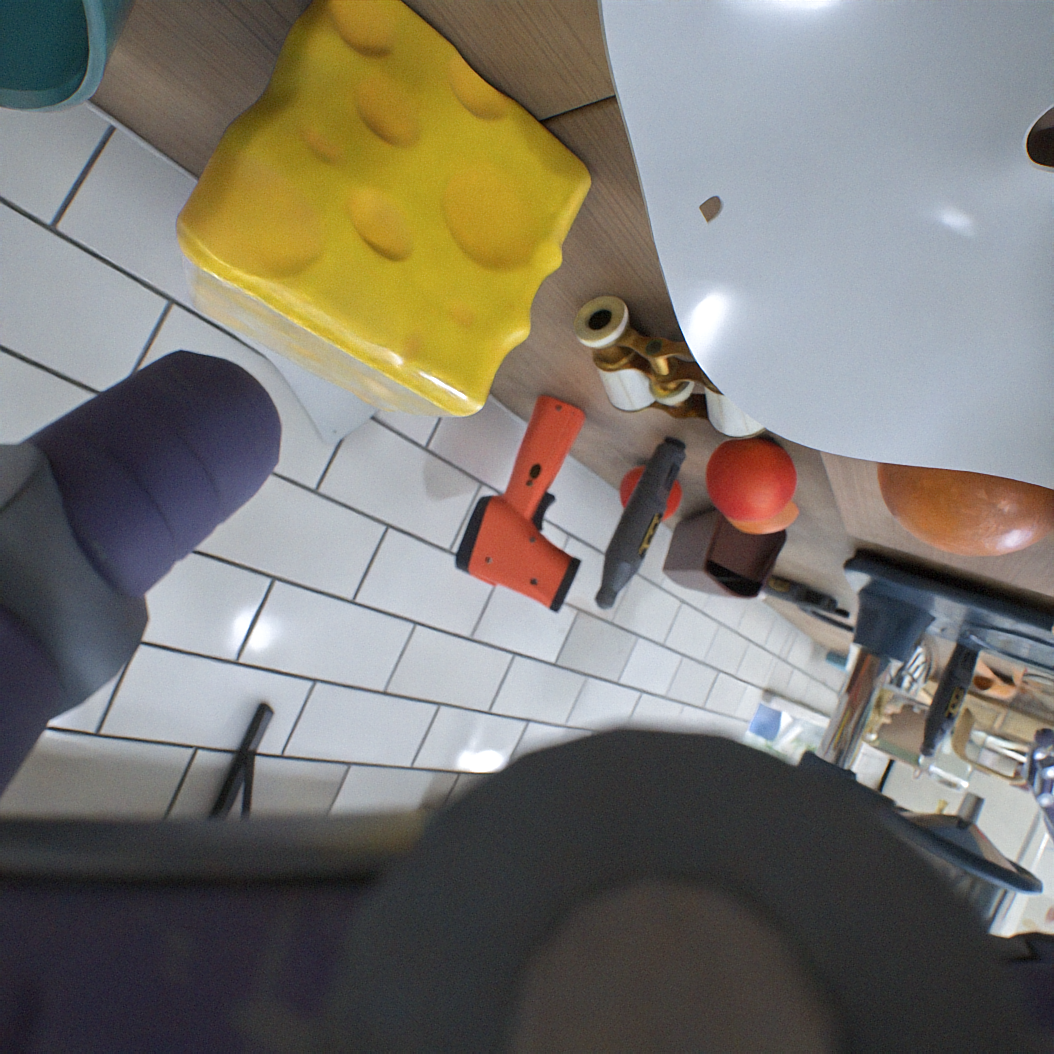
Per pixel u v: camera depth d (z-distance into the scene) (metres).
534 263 0.194
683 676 0.957
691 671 0.972
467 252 0.183
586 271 0.268
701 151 0.108
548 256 0.196
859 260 0.116
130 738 0.414
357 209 0.165
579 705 0.780
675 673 0.939
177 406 0.058
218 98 0.252
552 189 0.193
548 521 0.657
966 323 0.118
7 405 0.318
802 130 0.106
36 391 0.326
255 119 0.147
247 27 0.197
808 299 0.122
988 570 0.336
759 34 0.096
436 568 0.563
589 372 0.388
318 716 0.515
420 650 0.575
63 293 0.323
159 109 0.283
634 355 0.291
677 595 0.878
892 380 0.128
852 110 0.102
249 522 0.433
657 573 0.824
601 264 0.257
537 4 0.145
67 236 0.319
